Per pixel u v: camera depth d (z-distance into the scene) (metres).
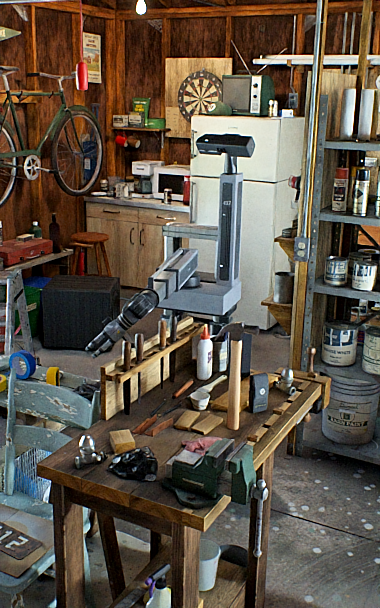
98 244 6.197
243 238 5.336
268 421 2.117
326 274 3.391
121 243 6.079
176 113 6.152
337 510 3.184
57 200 6.020
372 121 3.315
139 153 6.542
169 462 1.751
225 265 3.194
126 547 2.896
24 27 5.332
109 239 6.128
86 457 1.830
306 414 2.580
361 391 3.460
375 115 3.308
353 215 3.241
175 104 6.136
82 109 5.500
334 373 3.441
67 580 1.963
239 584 2.307
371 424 3.570
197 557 1.807
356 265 3.296
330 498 3.277
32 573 2.061
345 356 3.448
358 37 5.388
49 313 4.961
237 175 3.079
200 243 5.520
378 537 2.997
